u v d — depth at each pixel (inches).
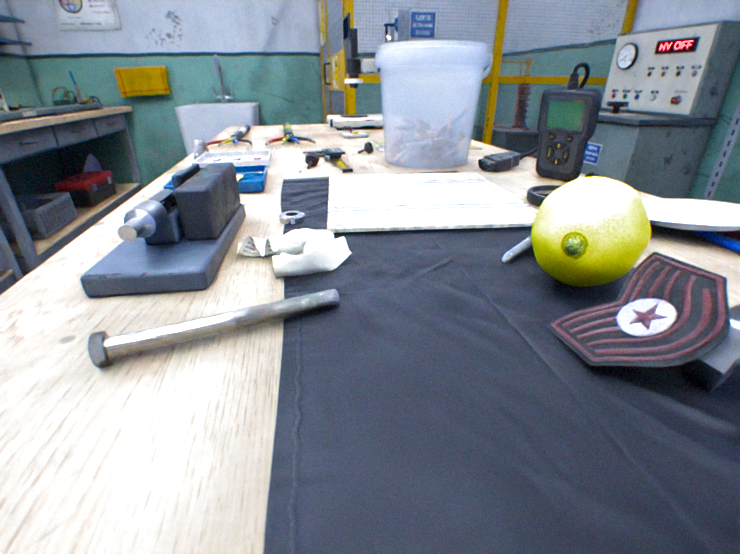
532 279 11.13
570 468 5.64
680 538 4.69
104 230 15.20
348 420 6.50
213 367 7.77
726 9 62.48
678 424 6.33
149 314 9.57
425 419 6.51
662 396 6.92
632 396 6.93
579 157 21.08
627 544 4.65
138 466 5.72
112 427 6.38
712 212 13.18
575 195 9.08
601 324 7.92
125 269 10.31
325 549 4.66
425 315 9.44
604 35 88.21
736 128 51.94
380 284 10.90
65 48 111.25
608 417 6.49
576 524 4.90
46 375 7.53
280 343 8.49
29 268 73.88
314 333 8.77
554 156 22.05
